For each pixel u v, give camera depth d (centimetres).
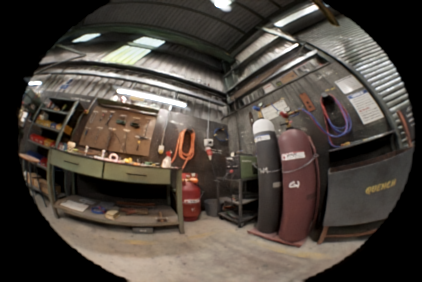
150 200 110.9
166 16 150.1
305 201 50.0
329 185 42.7
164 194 125.0
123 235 37.9
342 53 41.5
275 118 145.1
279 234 49.3
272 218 66.0
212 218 113.0
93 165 53.7
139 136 133.5
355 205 19.4
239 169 111.6
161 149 141.7
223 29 258.7
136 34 190.8
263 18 173.8
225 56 271.6
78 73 76.2
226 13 169.0
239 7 129.3
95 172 52.8
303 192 53.8
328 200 38.2
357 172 29.0
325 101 85.5
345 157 61.2
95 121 99.0
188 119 190.8
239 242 53.6
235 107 225.5
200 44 240.2
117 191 91.7
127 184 103.6
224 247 47.0
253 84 192.3
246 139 184.6
